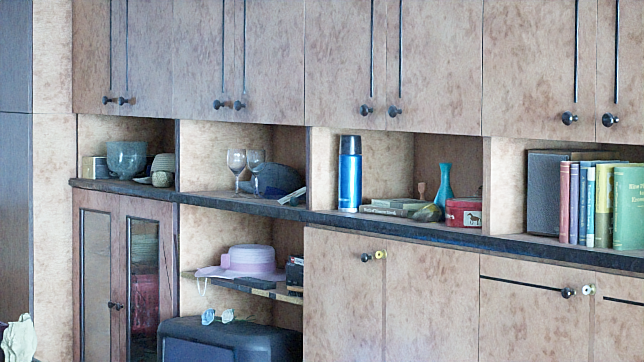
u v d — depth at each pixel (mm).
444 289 4533
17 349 5441
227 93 5552
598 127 3980
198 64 5723
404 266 4694
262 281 5493
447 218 4637
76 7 6598
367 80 4829
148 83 6061
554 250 4110
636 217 4036
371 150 5252
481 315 4394
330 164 5175
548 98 4136
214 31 5618
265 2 5320
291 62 5192
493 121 4328
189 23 5773
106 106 6379
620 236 4015
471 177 5080
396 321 4735
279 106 5262
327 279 5046
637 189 4032
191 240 5948
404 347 4704
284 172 5797
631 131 3882
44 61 6592
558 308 4125
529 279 4219
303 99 5137
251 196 5722
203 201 5687
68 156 6669
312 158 5140
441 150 5208
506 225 4412
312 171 5142
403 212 4893
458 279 4477
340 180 5097
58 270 6675
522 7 4213
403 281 4700
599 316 3995
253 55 5395
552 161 4302
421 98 4601
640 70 3850
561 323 4116
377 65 4782
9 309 6802
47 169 6625
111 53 6326
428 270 4595
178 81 5856
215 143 5977
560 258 4093
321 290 5077
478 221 4570
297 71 5163
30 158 6586
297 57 5160
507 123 4278
